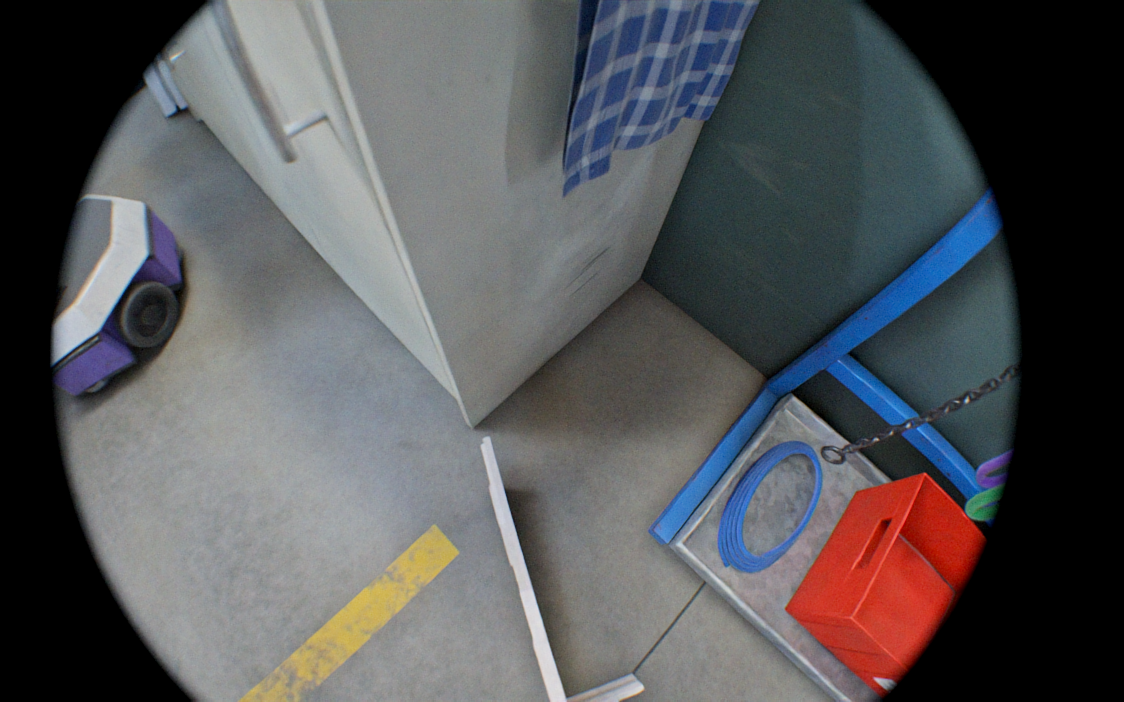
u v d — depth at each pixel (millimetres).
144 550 755
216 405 902
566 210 546
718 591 738
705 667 720
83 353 771
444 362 606
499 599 764
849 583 614
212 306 1013
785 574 756
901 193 523
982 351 549
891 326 659
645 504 849
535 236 533
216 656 684
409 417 910
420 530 812
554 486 858
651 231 886
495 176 396
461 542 806
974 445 644
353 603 748
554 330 857
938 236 515
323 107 289
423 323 532
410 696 685
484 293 536
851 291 680
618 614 759
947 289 547
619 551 808
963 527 625
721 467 846
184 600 723
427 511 828
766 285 813
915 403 707
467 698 689
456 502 838
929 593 720
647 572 793
